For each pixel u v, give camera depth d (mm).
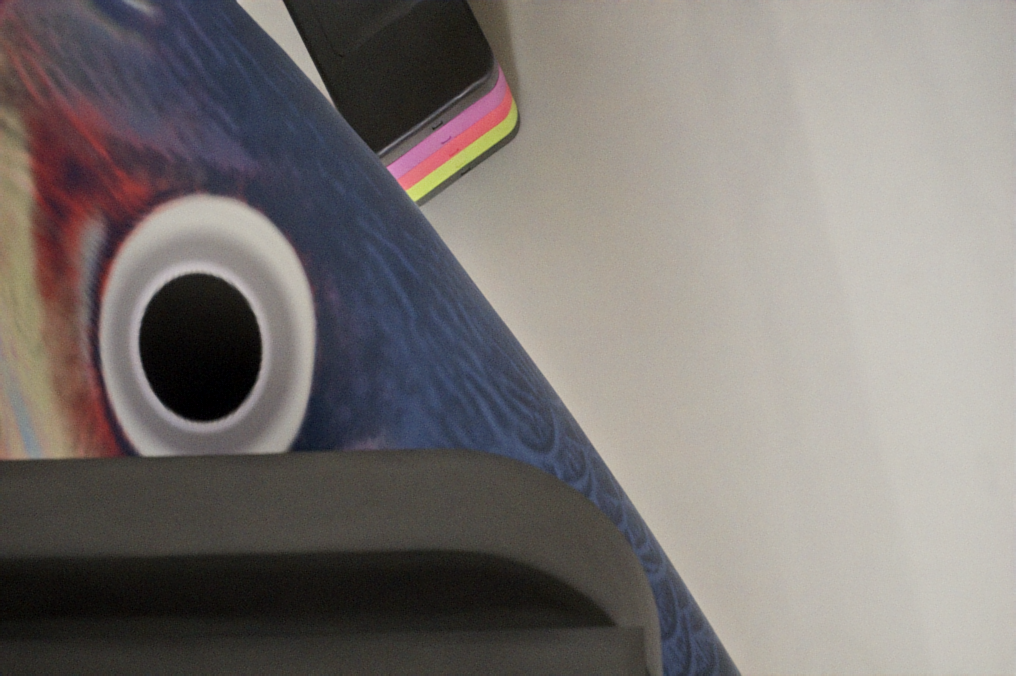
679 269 405
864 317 403
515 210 408
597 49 408
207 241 130
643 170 406
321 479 54
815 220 404
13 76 129
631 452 404
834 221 404
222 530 53
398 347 135
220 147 132
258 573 53
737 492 402
